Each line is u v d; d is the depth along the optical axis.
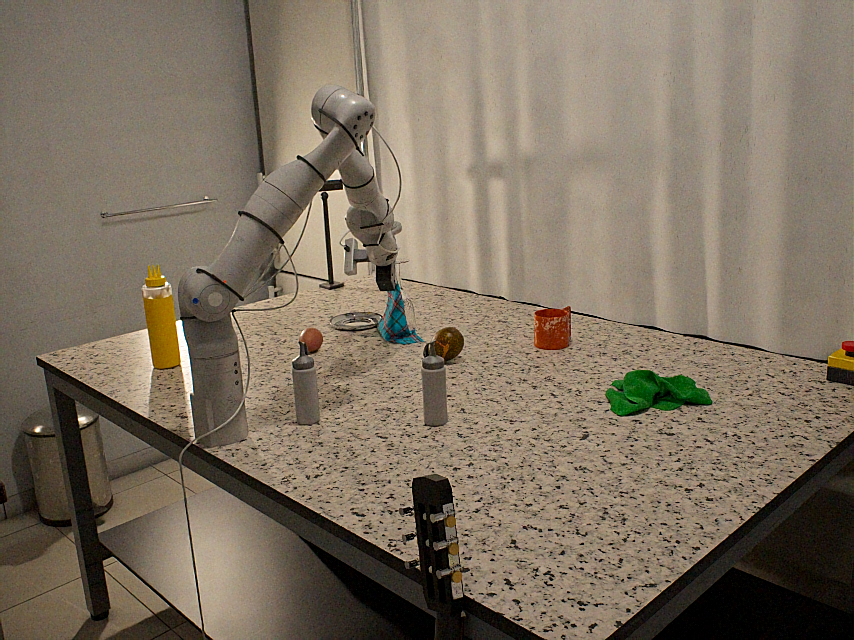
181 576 2.095
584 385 1.747
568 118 2.187
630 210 2.094
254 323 2.341
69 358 2.102
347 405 1.699
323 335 2.194
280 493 1.345
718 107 1.867
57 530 2.822
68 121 2.860
